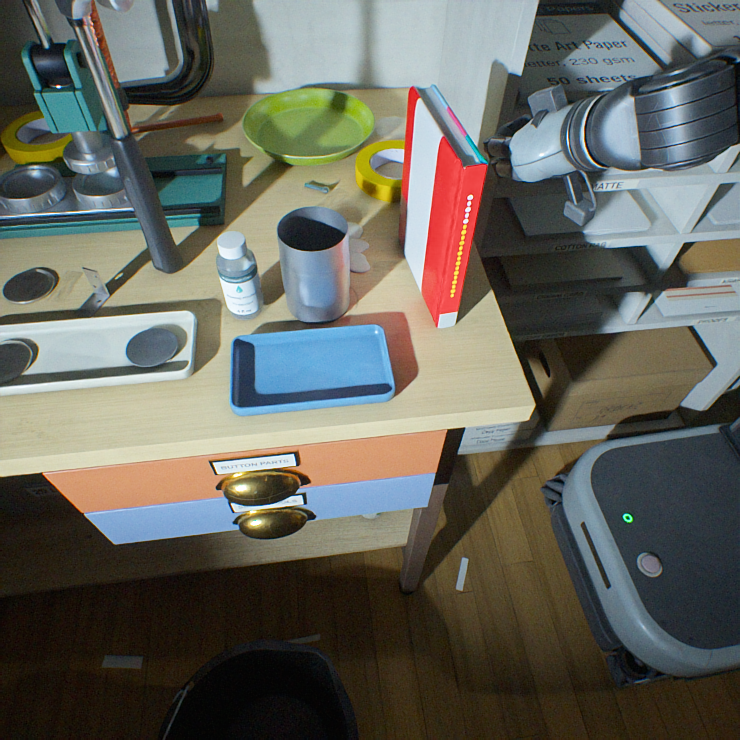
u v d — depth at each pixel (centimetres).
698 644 100.8
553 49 77.9
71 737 112.0
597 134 43.3
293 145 85.2
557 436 148.3
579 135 44.9
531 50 77.5
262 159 83.7
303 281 58.0
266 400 56.8
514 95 68.7
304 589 130.4
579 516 119.9
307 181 80.5
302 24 88.7
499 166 56.0
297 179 80.7
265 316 64.2
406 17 90.0
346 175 81.6
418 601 129.4
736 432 125.0
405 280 68.4
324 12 87.8
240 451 57.3
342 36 91.0
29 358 58.9
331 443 58.2
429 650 123.1
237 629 124.9
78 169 67.6
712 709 117.4
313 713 113.9
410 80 98.2
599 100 44.7
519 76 66.9
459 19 82.9
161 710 115.1
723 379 135.5
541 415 151.3
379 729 113.9
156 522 68.0
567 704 117.4
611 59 76.3
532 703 117.3
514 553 136.7
